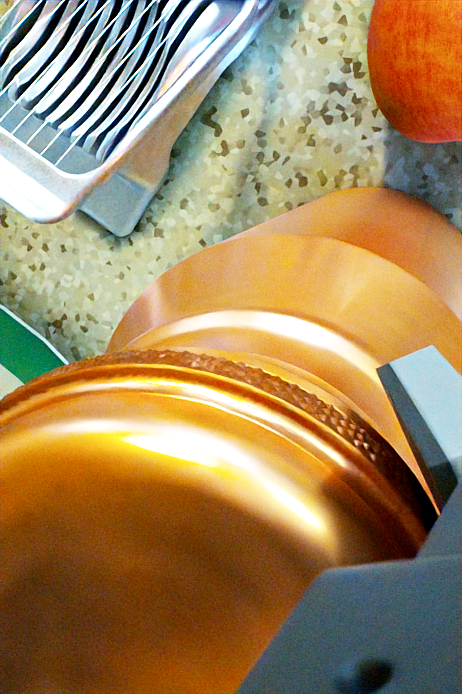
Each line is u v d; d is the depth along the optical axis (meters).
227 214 0.332
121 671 0.085
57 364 0.345
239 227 0.331
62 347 0.367
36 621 0.088
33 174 0.271
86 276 0.357
